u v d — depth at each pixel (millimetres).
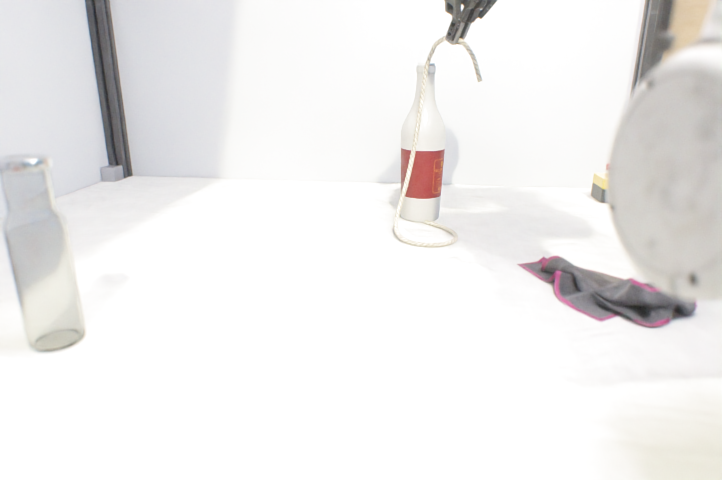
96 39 1232
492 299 651
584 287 663
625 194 374
